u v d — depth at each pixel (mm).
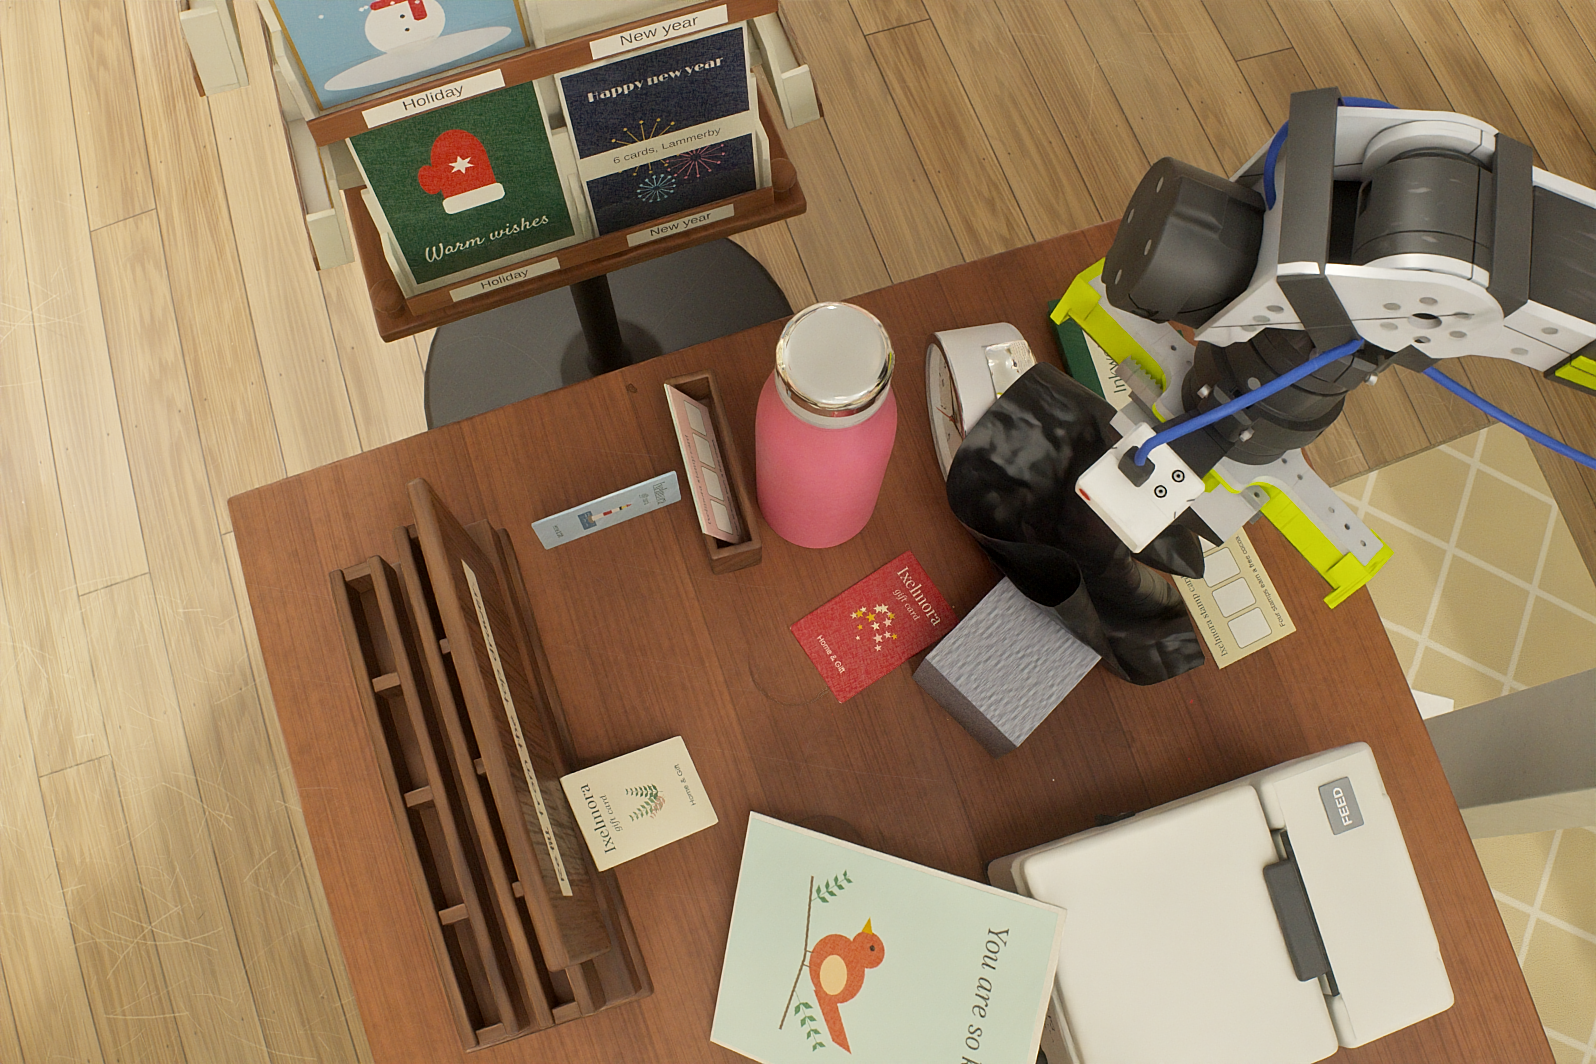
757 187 1043
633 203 1008
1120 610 779
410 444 813
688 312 1803
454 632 565
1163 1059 611
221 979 1570
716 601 791
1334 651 793
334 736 761
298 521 797
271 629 778
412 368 1807
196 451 1764
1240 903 633
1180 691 783
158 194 1875
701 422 798
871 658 782
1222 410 458
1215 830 643
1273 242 473
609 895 715
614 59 870
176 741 1652
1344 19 2026
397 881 739
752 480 813
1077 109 1955
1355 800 646
